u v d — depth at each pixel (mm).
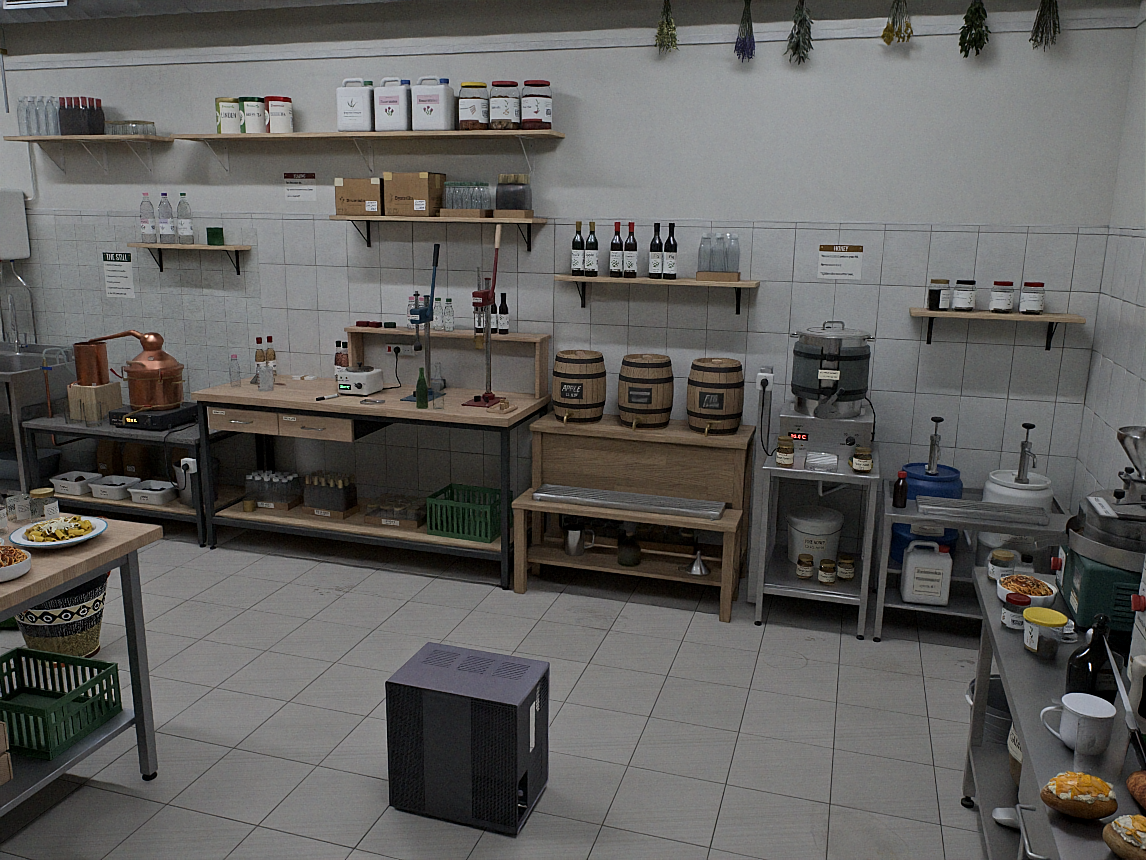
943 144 4209
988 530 3890
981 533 4262
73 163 5631
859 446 4188
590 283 4832
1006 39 4050
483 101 4636
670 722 3455
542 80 4515
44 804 2935
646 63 4518
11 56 5602
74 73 5495
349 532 4876
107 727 2959
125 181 5548
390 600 4495
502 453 4478
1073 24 3953
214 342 5596
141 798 2974
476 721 2757
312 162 5158
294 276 5343
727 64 4410
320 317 5348
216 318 5556
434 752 2829
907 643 4119
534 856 2730
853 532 4698
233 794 2997
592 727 3415
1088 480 4075
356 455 5471
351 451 5476
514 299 4975
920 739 3366
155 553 5060
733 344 4679
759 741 3339
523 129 4597
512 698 2739
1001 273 4249
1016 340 4289
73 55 5471
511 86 4668
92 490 5407
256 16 5074
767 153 4440
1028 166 4127
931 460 4229
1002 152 4146
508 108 4570
